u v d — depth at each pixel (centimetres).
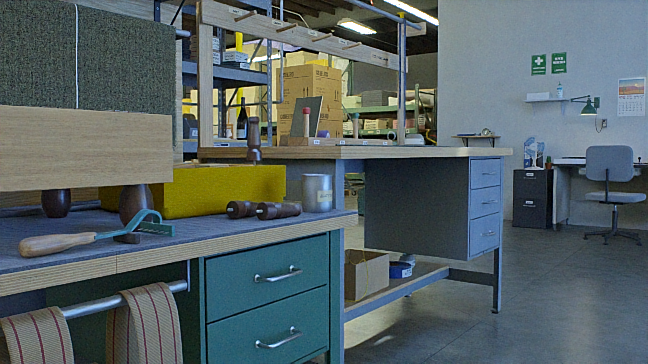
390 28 1741.7
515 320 271.0
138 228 106.3
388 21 1636.0
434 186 252.6
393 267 271.4
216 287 108.5
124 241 93.7
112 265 85.6
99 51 152.1
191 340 107.7
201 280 105.8
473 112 693.9
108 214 136.1
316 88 960.9
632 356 220.8
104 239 97.4
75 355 223.5
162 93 170.2
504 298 311.9
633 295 315.2
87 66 149.3
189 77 359.3
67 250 86.4
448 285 343.2
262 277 116.8
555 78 629.5
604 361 216.1
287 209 127.8
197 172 129.4
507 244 492.9
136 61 162.1
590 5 601.9
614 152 479.9
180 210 125.9
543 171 583.1
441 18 715.1
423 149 195.0
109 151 97.3
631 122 582.2
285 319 126.3
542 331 253.9
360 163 274.0
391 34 1772.4
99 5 161.1
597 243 495.2
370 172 274.3
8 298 193.0
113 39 155.5
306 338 133.1
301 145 177.1
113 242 94.2
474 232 248.5
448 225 249.1
